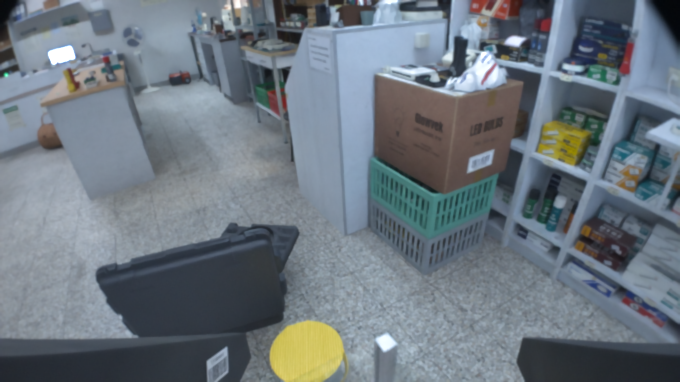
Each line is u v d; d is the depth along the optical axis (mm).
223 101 4959
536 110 1471
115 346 58
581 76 1272
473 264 1842
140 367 61
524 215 1784
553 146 1496
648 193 1171
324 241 2091
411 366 1381
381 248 2002
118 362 56
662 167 1174
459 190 1572
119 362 56
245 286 1247
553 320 1500
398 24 1575
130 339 73
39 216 2608
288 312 1656
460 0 1634
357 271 1857
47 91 3935
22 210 2726
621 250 1359
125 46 5753
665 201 1118
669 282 1198
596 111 1403
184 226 2328
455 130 1329
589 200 1405
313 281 1817
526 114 1676
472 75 1272
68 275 1975
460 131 1346
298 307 1678
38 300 1805
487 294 1662
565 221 1703
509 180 2014
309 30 1606
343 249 2017
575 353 72
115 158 2718
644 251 1349
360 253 1978
